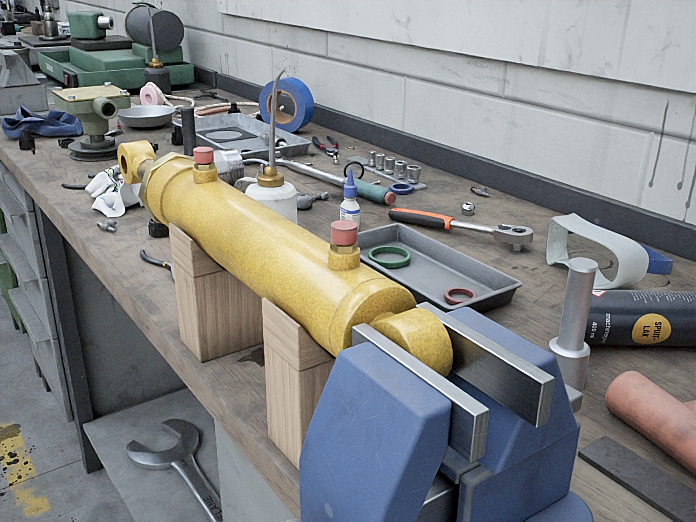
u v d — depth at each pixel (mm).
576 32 1093
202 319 729
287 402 581
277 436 616
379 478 412
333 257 532
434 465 419
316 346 551
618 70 1048
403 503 414
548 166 1226
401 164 1335
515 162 1288
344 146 1598
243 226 634
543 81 1193
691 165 1008
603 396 703
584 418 669
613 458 608
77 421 1798
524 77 1225
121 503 1772
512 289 864
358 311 498
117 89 1485
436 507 471
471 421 399
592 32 1070
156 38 2153
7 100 1763
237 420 663
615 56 1047
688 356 776
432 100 1438
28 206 1578
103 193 1229
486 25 1244
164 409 1864
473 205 1182
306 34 1777
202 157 721
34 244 1616
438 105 1426
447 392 416
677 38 962
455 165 1395
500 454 468
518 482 497
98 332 1787
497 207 1226
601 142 1125
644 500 568
